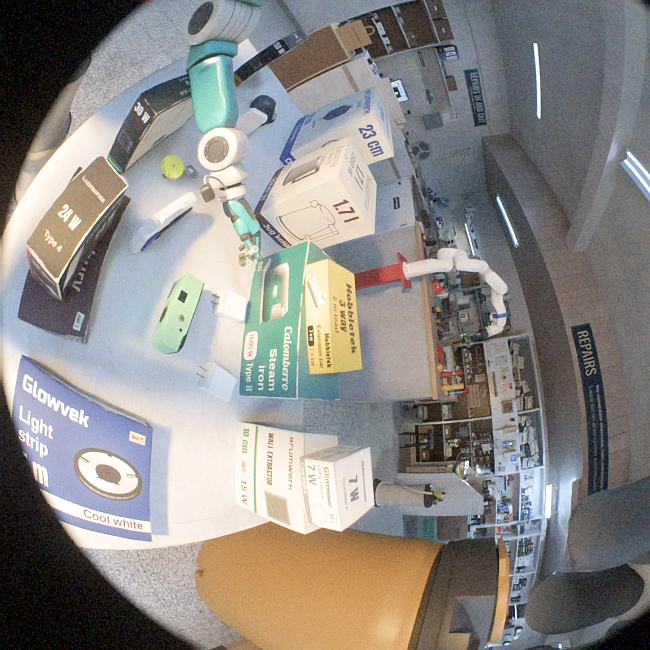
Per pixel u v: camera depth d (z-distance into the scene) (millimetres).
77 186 58
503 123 3512
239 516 263
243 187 259
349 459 289
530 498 2732
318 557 555
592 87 1034
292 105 624
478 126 3654
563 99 1575
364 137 541
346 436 1970
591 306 2243
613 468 1486
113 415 127
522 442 3029
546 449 2999
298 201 438
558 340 2567
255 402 402
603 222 1872
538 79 1752
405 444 3387
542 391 3394
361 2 1430
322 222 496
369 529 1822
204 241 343
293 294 397
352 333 436
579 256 2488
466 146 4124
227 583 333
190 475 220
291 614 271
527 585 1830
